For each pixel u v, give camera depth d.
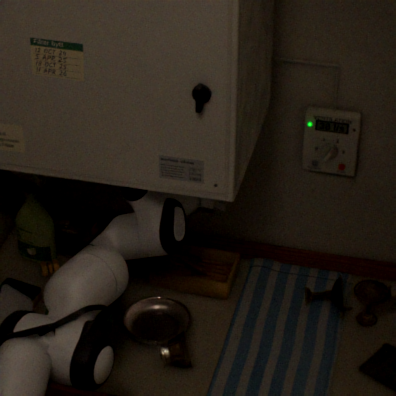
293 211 2.227
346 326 2.117
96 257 1.732
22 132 1.834
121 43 1.657
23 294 2.166
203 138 1.718
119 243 1.968
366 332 2.097
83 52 1.691
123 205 2.371
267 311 2.167
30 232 2.298
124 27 1.637
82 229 2.435
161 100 1.699
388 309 2.155
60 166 1.854
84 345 1.621
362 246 2.222
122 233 1.962
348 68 1.977
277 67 2.028
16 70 1.756
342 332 2.102
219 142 1.712
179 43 1.623
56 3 1.650
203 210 2.107
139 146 1.771
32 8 1.670
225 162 1.732
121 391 1.990
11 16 1.693
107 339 1.651
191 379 2.009
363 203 2.155
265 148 2.153
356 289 2.098
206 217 2.314
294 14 1.946
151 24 1.618
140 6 1.605
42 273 2.295
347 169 2.085
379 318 2.132
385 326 2.110
